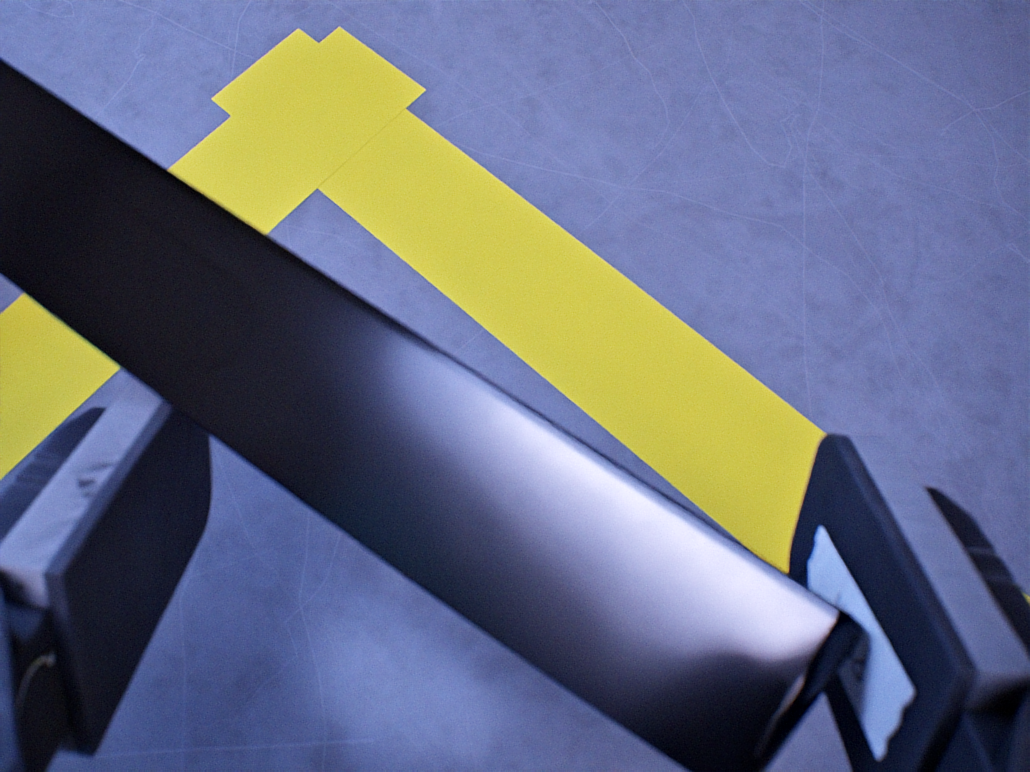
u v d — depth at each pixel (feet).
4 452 0.644
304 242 0.719
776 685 0.256
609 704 0.262
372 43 0.808
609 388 0.659
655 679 0.262
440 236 0.718
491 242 0.715
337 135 0.763
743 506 0.618
